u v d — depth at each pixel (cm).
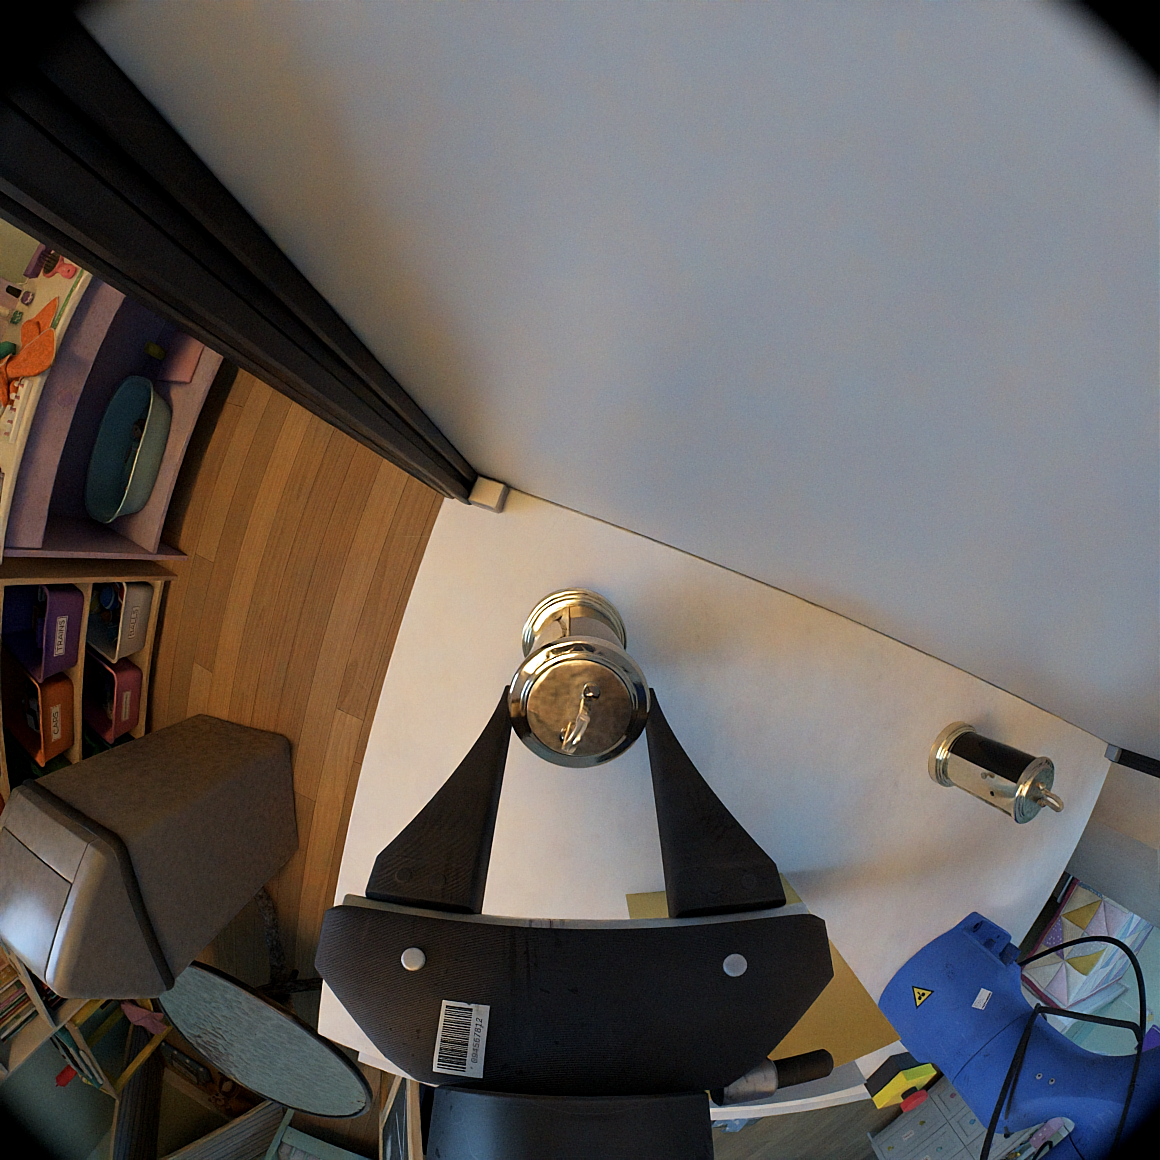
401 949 8.2
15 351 37.1
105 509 81.1
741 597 29.7
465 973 7.9
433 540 29.0
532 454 17.9
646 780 29.9
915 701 30.4
